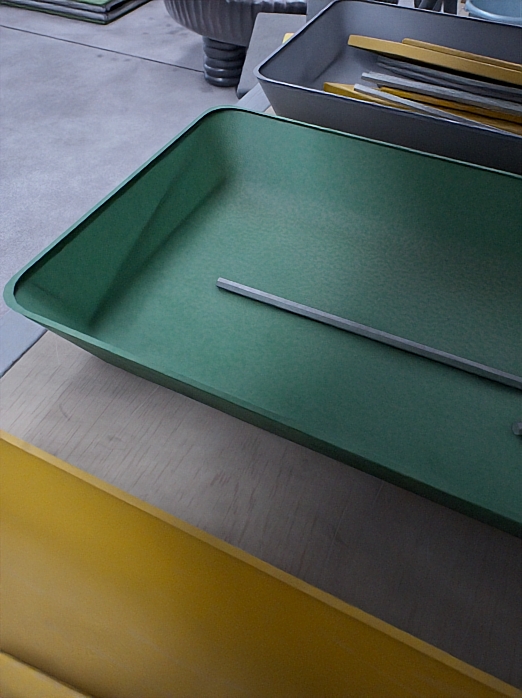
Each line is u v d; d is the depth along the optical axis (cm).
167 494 24.0
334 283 33.0
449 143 38.2
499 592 21.5
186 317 30.8
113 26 224.0
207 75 186.8
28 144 157.6
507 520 18.4
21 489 20.2
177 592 18.9
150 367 21.5
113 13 226.5
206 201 36.9
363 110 38.8
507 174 32.0
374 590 21.5
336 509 23.7
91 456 25.2
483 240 34.2
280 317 30.9
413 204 35.0
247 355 29.0
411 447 25.4
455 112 46.5
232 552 16.7
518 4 180.5
